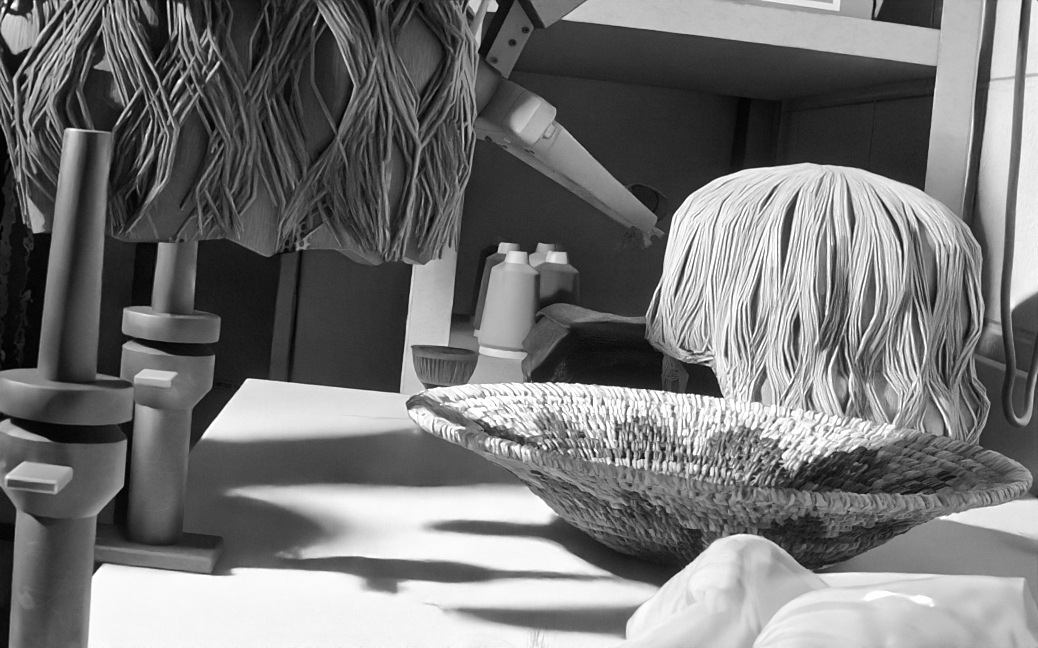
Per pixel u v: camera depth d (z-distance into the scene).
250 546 0.875
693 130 2.565
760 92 2.298
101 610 0.724
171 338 0.799
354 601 0.790
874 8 2.014
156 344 0.805
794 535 0.869
